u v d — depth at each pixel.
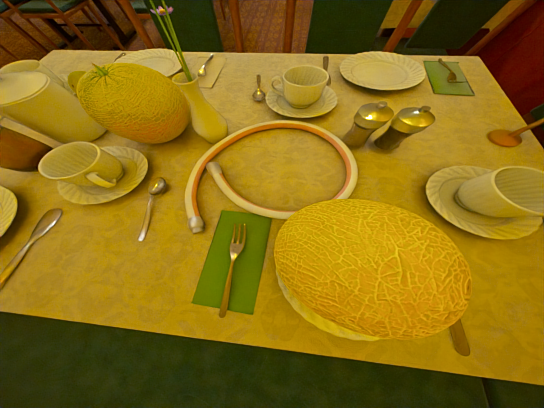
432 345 0.190
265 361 0.389
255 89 0.398
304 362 0.386
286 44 0.638
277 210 0.253
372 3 0.513
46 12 1.375
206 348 0.402
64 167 0.261
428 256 0.095
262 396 0.364
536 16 0.742
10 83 0.243
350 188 0.260
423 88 0.381
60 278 0.233
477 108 0.348
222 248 0.241
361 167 0.295
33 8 1.359
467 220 0.241
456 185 0.267
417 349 0.189
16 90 0.242
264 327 0.202
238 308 0.209
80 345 0.412
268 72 0.425
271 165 0.303
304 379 0.374
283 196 0.276
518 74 0.777
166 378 0.381
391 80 0.385
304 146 0.319
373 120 0.235
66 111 0.284
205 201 0.276
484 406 0.348
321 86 0.298
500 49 0.858
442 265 0.094
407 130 0.239
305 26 2.030
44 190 0.295
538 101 0.703
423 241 0.100
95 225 0.264
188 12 0.580
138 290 0.223
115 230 0.260
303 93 0.305
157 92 0.239
